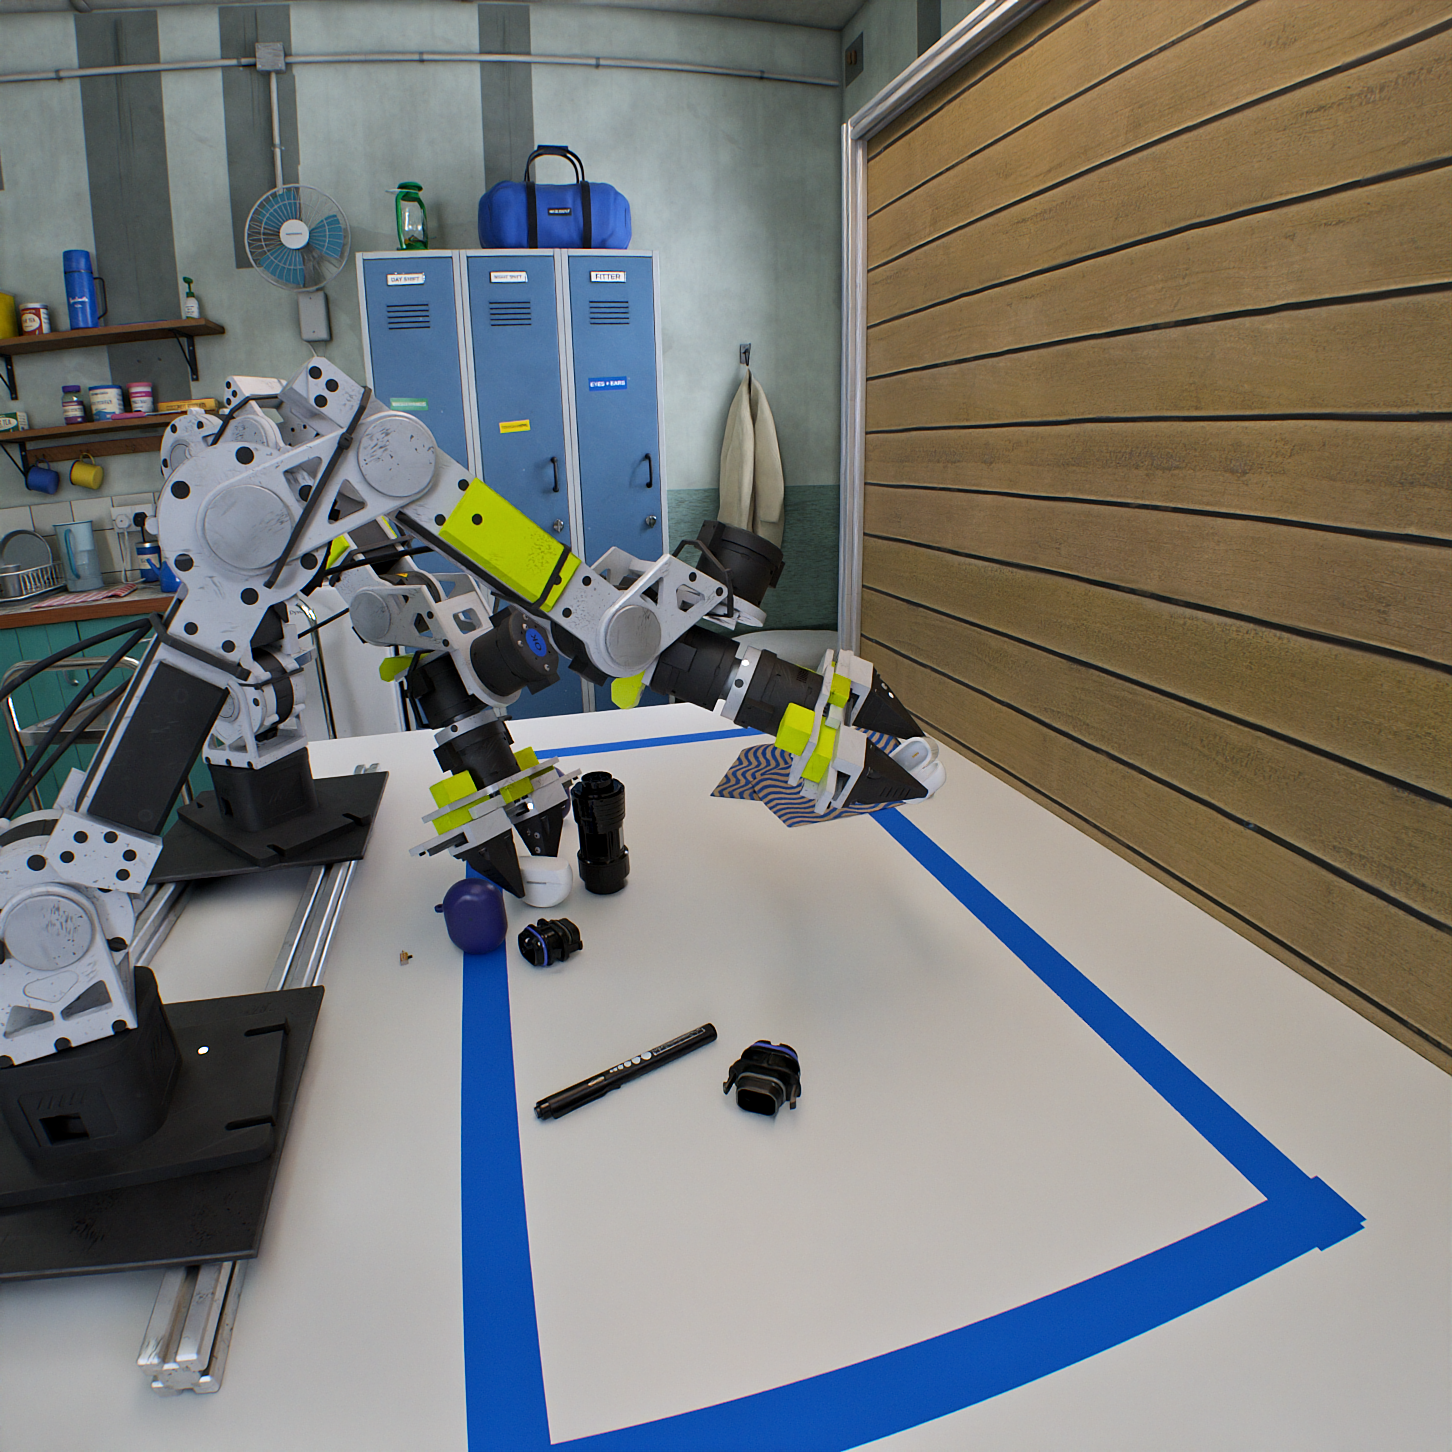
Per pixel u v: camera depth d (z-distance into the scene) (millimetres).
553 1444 296
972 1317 347
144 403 2376
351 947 660
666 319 2813
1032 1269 369
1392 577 481
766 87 2636
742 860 800
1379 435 475
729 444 2961
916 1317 350
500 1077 515
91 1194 365
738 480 2948
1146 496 693
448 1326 347
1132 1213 395
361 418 397
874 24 2397
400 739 1173
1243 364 571
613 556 581
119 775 362
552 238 2323
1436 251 414
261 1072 450
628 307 2361
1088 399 747
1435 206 408
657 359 2431
